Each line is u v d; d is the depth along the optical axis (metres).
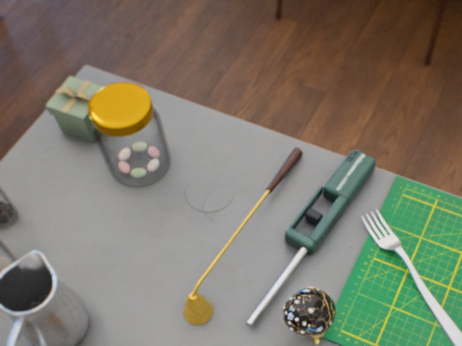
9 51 2.052
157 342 0.581
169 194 0.667
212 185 0.673
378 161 1.811
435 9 2.144
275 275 0.617
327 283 0.612
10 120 1.899
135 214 0.654
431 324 0.585
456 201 0.656
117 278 0.616
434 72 1.991
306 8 2.150
